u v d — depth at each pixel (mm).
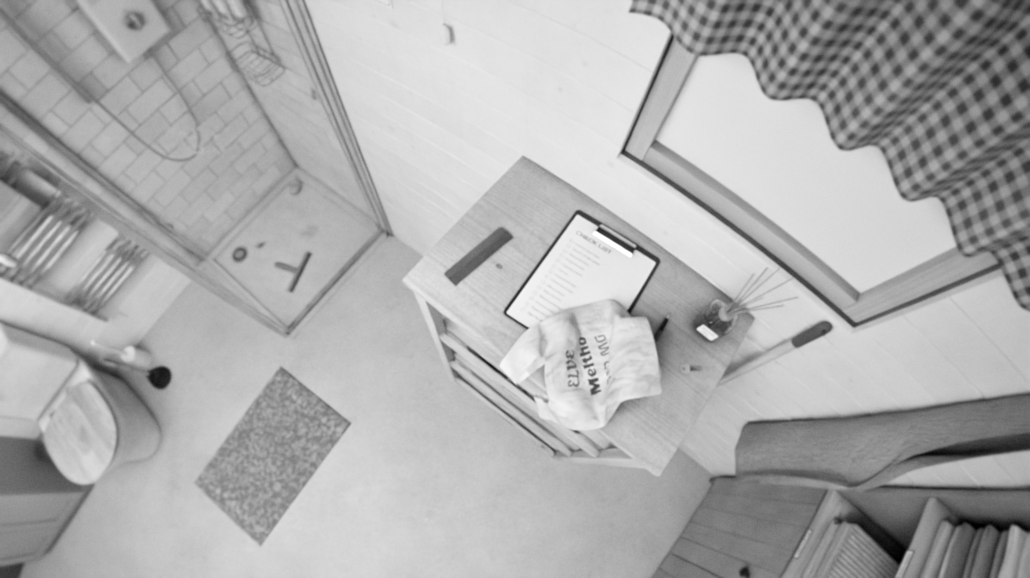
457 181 1284
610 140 750
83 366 1622
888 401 737
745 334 853
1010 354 451
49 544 1687
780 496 1317
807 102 486
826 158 531
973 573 597
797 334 807
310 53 1076
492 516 1882
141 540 1813
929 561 714
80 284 1483
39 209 1137
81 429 1501
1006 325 431
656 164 757
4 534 1385
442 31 730
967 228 357
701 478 1922
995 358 477
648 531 1862
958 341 516
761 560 1184
